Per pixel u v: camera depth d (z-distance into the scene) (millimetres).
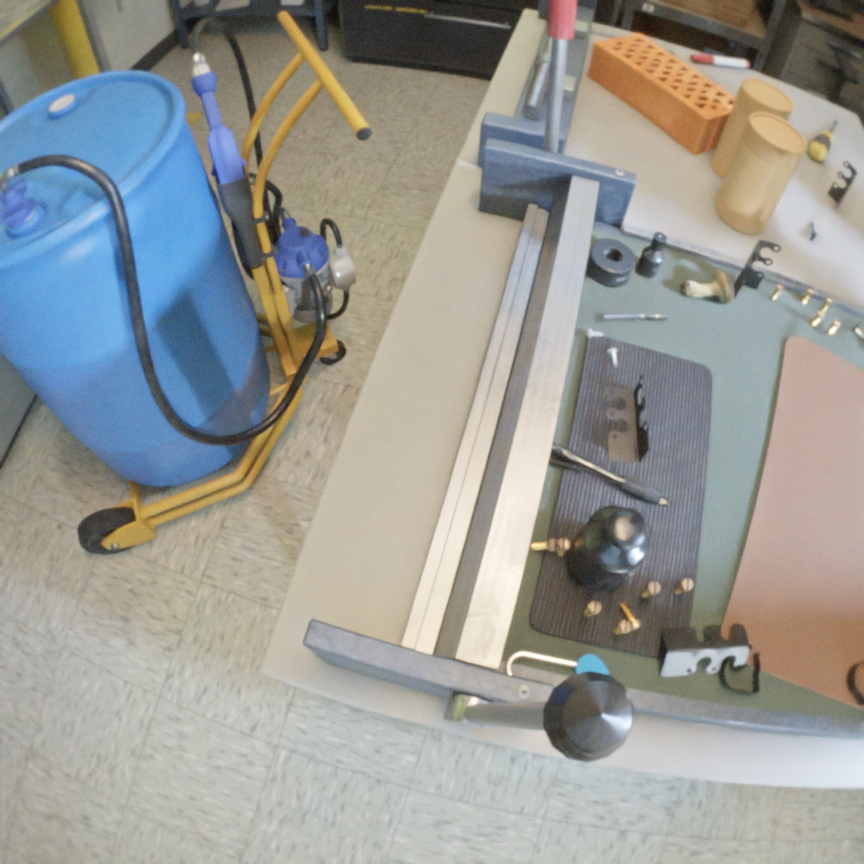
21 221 709
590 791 1186
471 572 442
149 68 2497
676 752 445
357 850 1121
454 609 439
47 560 1401
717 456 536
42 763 1151
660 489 517
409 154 2107
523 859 1114
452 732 458
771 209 681
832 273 700
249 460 1406
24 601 1344
